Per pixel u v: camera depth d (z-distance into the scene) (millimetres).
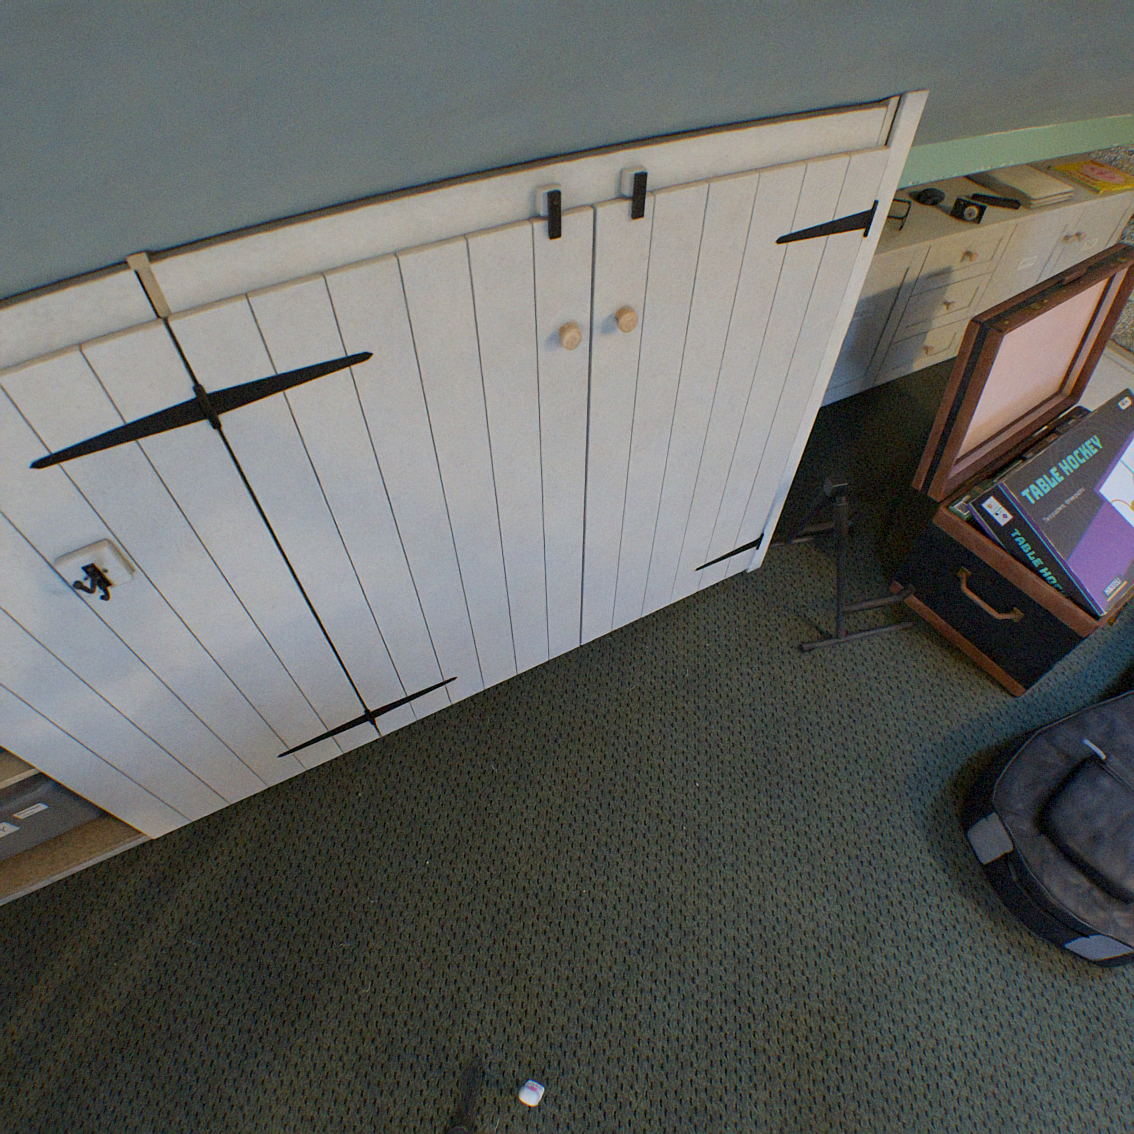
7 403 638
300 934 1282
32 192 394
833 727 1548
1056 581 1390
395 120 497
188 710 1119
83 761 1079
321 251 708
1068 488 1431
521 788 1467
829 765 1491
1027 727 1538
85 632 894
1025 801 1279
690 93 654
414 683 1407
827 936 1275
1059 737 1361
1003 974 1219
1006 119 1517
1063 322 1531
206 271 664
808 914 1301
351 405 849
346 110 445
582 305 909
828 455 2117
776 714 1570
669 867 1362
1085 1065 1115
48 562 793
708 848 1384
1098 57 907
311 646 1157
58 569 785
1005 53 772
